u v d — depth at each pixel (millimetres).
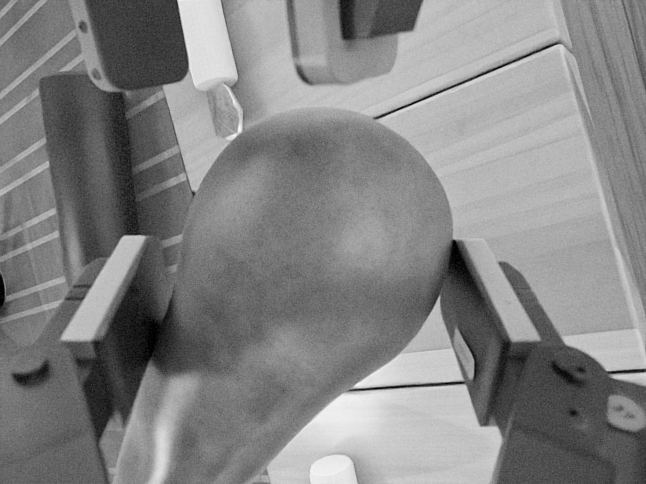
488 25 245
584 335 242
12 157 497
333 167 95
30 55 454
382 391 308
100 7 102
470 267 107
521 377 86
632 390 85
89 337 86
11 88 479
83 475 58
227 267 96
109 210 367
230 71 317
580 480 59
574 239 238
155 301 116
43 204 479
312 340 97
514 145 246
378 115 284
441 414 289
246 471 110
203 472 106
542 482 59
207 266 99
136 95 387
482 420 99
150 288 112
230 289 96
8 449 66
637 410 81
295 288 93
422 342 288
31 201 490
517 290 108
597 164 235
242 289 95
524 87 240
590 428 72
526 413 74
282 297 93
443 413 288
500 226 256
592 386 78
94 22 101
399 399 302
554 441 65
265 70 320
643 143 845
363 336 98
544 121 238
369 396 313
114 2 104
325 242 92
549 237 244
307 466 349
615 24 842
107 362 88
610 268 232
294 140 100
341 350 99
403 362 297
